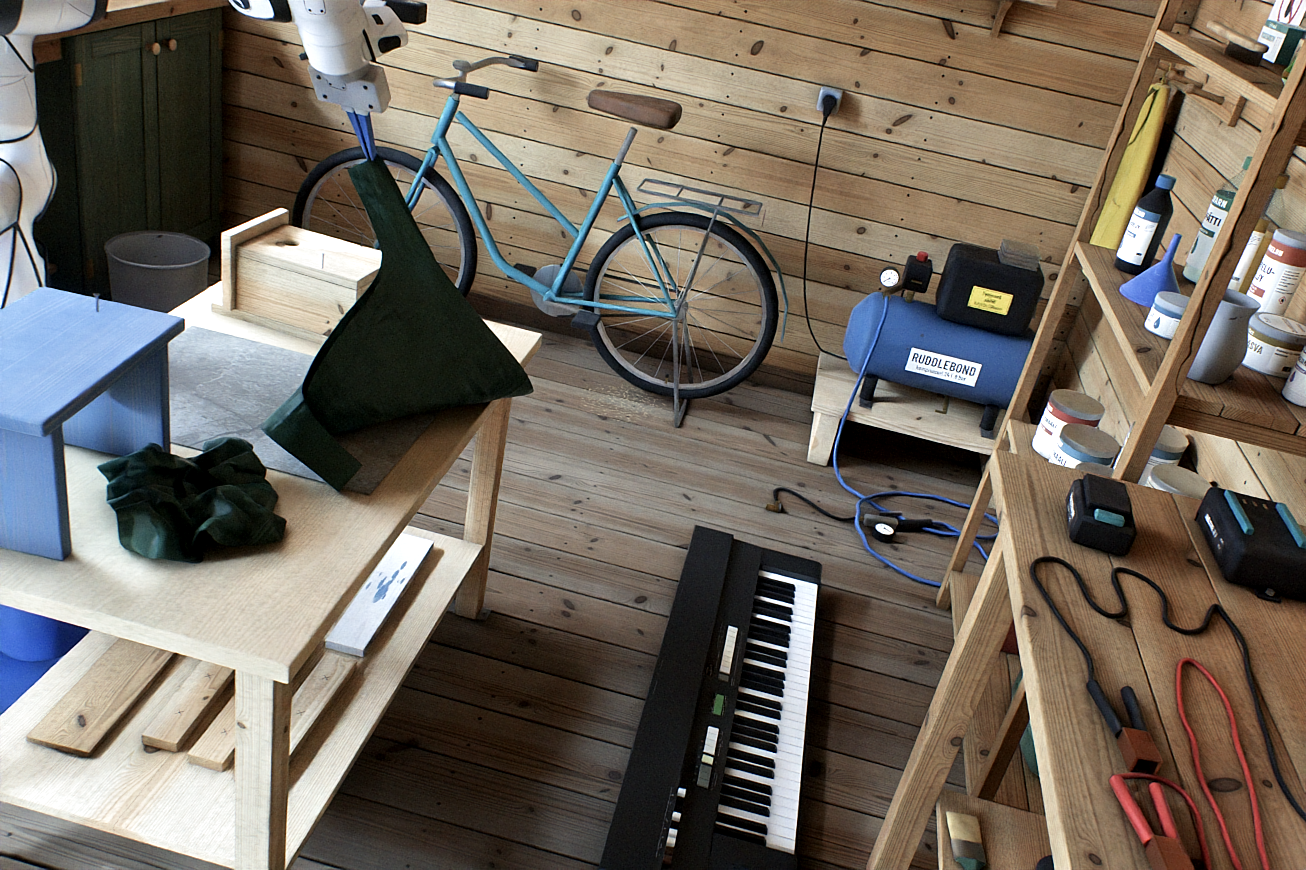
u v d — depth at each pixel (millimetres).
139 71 3152
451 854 1876
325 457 1552
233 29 3629
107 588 1317
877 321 3191
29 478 1290
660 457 3188
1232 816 1051
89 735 1689
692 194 3512
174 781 1659
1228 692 1224
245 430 1667
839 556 2908
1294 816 1067
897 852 1918
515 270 3379
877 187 3398
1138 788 1060
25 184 1689
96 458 1540
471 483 2257
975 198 3360
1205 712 1184
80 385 1299
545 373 3519
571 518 2831
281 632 1306
